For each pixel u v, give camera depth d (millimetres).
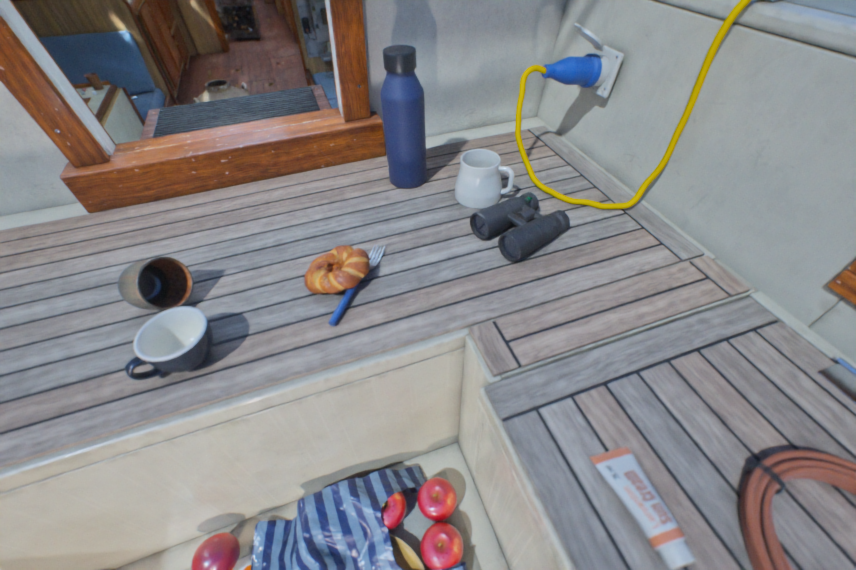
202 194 905
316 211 849
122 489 603
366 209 851
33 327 650
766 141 626
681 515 442
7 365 601
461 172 817
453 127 1096
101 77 3040
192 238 797
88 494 583
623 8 820
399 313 651
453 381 719
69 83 797
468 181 809
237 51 5476
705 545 423
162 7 4586
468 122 1100
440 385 713
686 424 512
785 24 580
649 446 496
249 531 812
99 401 556
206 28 5242
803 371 563
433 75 981
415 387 688
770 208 638
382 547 750
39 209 896
